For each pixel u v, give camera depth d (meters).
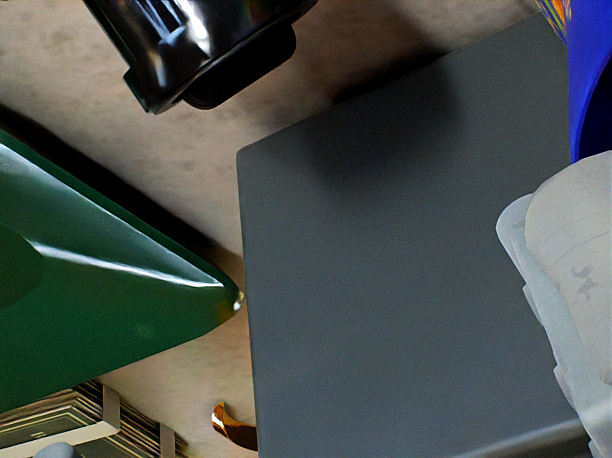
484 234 0.277
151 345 0.400
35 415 0.447
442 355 0.270
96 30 0.297
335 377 0.283
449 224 0.283
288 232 0.308
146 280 0.373
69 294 0.385
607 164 0.076
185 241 0.364
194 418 0.494
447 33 0.309
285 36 0.243
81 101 0.319
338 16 0.300
